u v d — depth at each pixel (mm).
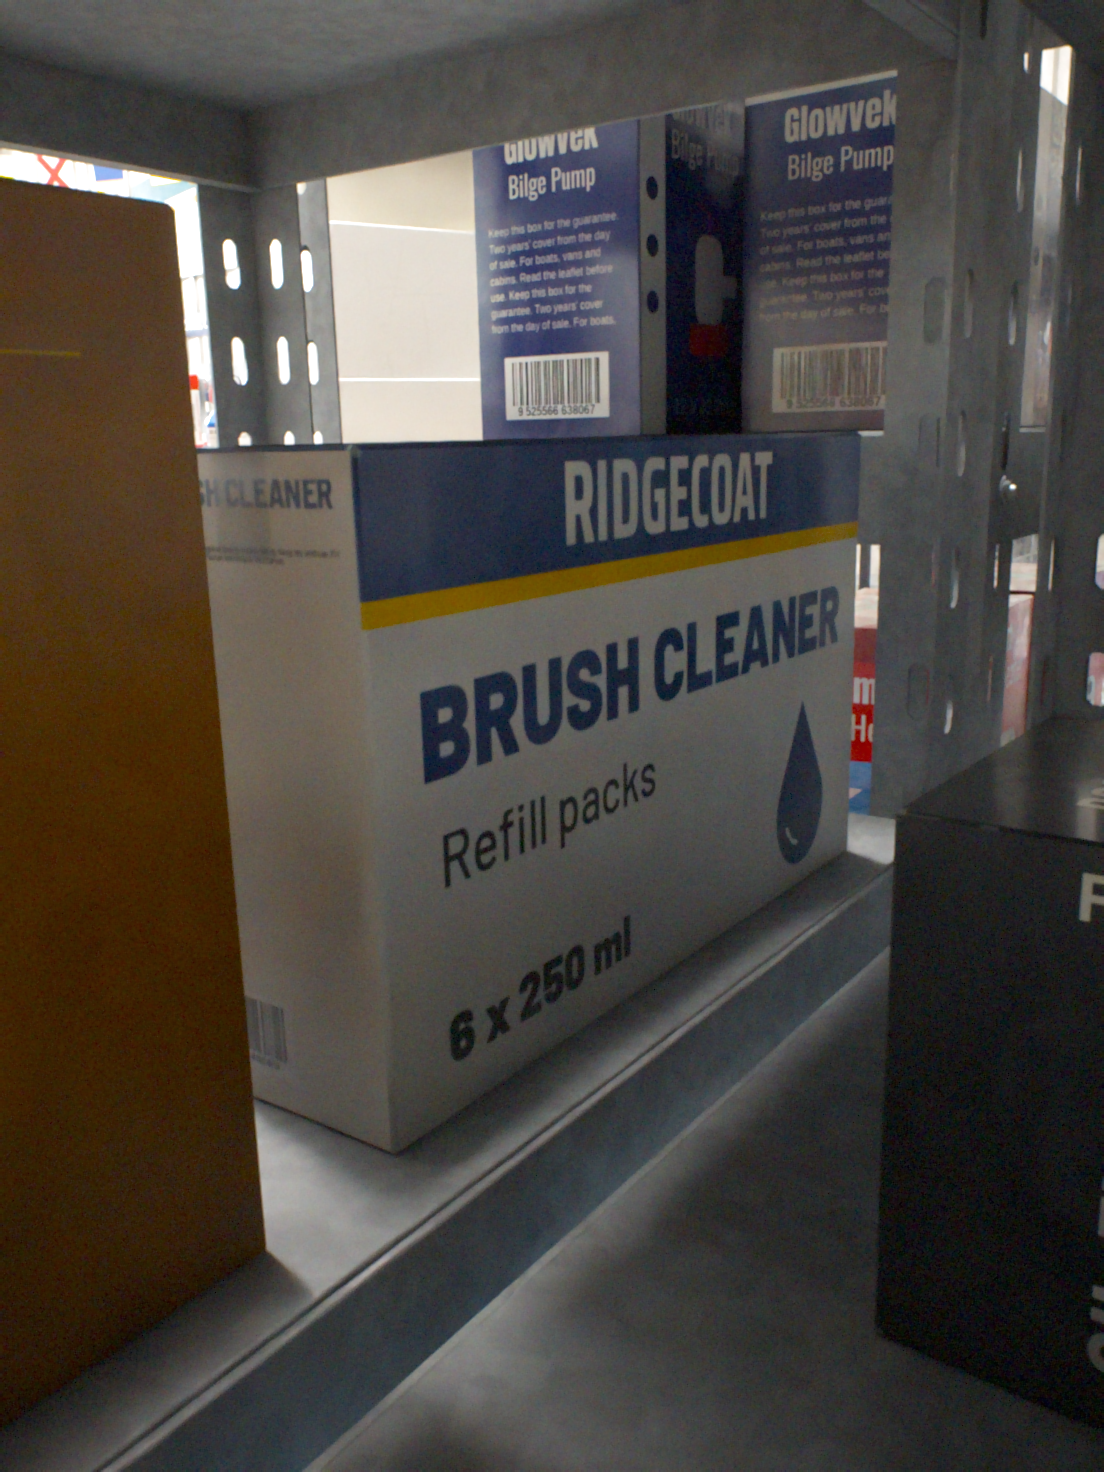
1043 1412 211
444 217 1546
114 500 207
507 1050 321
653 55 527
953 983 206
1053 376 487
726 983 378
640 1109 334
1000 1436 206
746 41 503
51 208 193
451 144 594
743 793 414
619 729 347
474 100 582
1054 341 484
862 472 540
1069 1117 199
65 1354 220
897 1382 218
